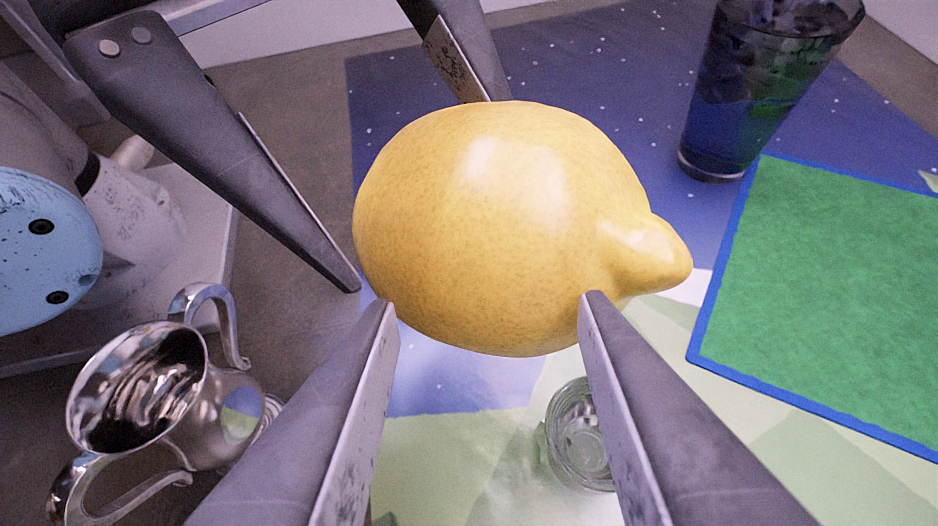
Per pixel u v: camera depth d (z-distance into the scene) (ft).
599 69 1.696
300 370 1.127
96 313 1.216
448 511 0.921
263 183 0.404
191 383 0.938
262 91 1.819
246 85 1.853
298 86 1.816
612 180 0.335
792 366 1.013
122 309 1.216
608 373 0.238
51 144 0.852
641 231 0.320
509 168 0.324
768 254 1.179
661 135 1.471
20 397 1.155
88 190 1.104
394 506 0.935
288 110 1.733
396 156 0.388
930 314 1.051
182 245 1.325
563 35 1.844
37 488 1.023
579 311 0.310
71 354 1.158
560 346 0.375
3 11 1.541
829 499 0.874
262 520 0.172
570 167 0.324
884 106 1.454
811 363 1.013
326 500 0.184
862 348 1.021
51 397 1.147
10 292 0.706
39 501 1.007
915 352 1.006
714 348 1.052
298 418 0.219
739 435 0.951
